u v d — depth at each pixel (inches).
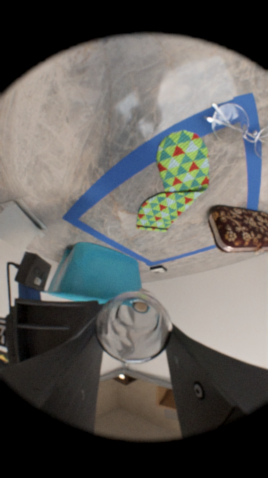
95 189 8.07
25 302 2.66
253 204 8.76
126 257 17.07
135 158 6.32
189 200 8.17
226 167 6.39
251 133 4.18
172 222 10.89
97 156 6.04
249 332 14.24
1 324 2.38
